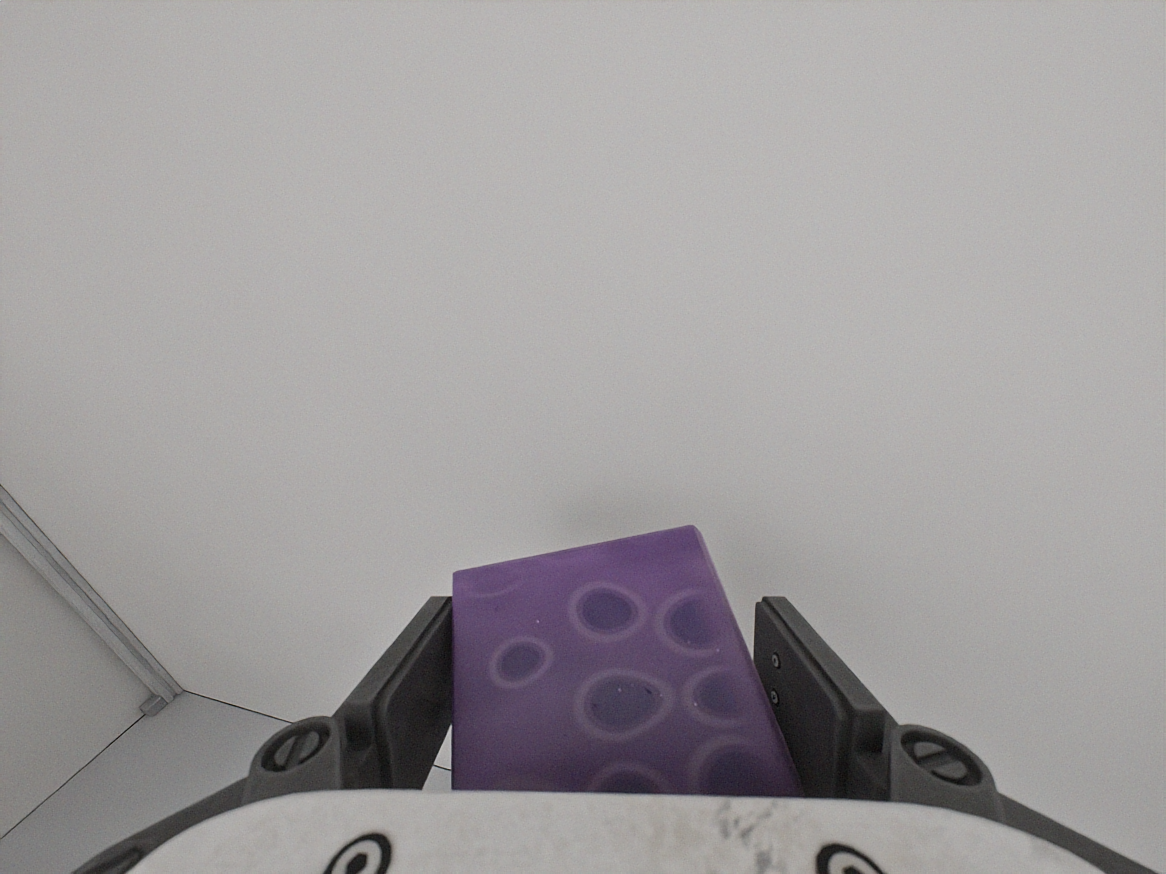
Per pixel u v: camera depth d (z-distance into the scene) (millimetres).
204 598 442
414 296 208
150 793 490
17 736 472
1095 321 143
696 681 91
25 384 339
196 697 599
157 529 396
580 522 249
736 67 137
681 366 188
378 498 288
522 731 86
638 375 196
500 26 148
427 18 153
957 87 126
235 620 447
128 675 564
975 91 125
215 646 497
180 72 186
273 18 166
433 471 262
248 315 242
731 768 82
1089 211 131
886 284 154
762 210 153
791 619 93
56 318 289
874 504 195
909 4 121
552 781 81
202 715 573
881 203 143
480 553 287
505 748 85
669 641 96
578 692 91
